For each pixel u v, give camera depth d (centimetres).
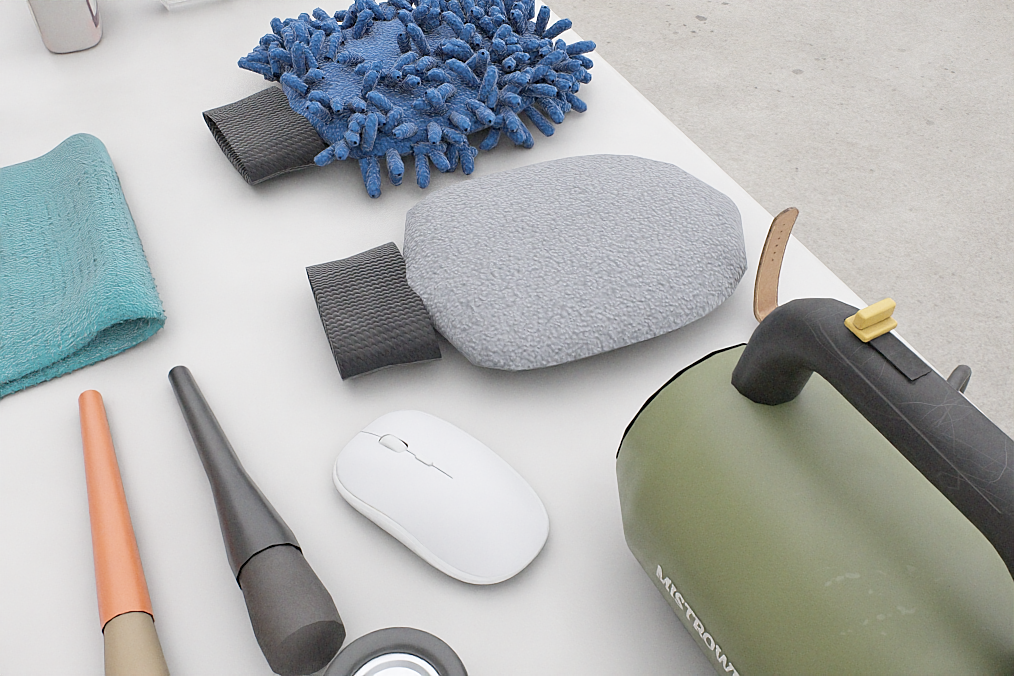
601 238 55.0
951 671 30.1
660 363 53.9
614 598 44.1
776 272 54.0
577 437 50.4
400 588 44.5
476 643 42.7
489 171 66.1
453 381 53.1
